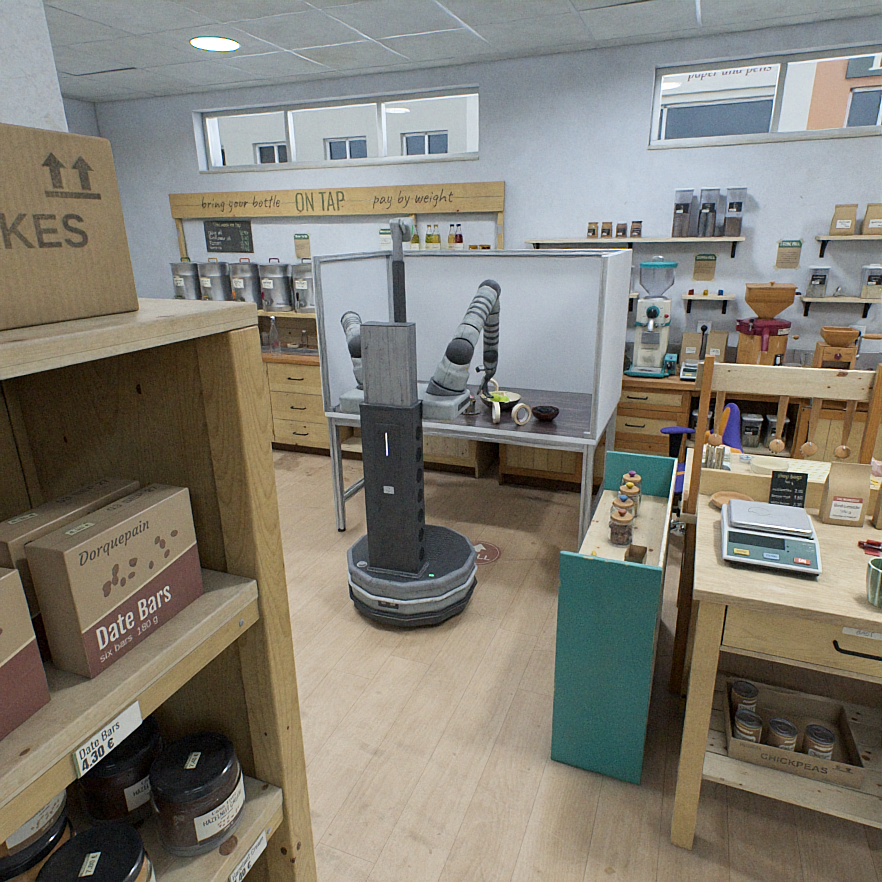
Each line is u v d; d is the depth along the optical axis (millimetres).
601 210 4333
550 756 2210
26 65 778
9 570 475
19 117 776
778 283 3907
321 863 1854
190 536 632
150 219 5742
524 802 2037
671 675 2473
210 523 707
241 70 4470
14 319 469
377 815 2000
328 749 2253
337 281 3601
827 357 3532
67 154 495
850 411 2016
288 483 4612
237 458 645
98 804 720
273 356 5019
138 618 577
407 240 2624
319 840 1923
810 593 1568
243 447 638
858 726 2026
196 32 3618
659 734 2299
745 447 3902
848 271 3926
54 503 590
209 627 624
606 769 2121
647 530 2468
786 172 3889
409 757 2214
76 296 513
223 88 5038
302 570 3432
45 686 508
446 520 3991
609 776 2128
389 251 4080
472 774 2142
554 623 2943
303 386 4943
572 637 2014
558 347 3901
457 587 2916
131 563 563
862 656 1488
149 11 3273
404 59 4230
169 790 674
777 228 3993
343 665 2682
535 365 3990
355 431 5244
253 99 5023
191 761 710
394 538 2810
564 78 4174
